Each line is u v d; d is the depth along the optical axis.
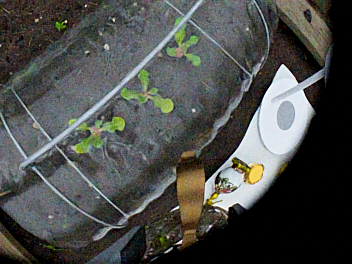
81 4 0.559
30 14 0.566
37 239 0.283
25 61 0.502
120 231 0.284
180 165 0.055
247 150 0.321
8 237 0.244
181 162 0.057
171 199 0.308
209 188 0.300
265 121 0.329
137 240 0.054
